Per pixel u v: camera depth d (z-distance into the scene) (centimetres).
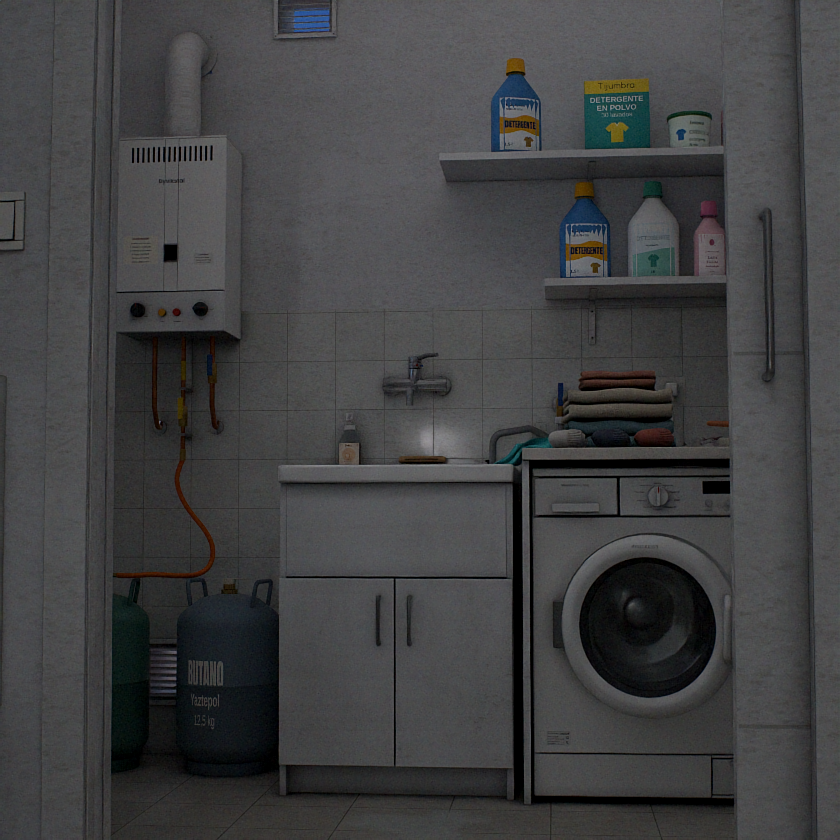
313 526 359.9
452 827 319.7
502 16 423.4
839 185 181.4
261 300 424.7
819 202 181.5
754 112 187.4
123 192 408.0
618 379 368.8
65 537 188.4
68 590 187.8
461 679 351.7
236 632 381.5
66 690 186.9
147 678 396.5
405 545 357.2
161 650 418.6
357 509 359.1
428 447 415.8
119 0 203.3
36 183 193.3
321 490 360.4
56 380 190.0
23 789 187.6
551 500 350.3
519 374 414.6
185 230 405.3
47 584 188.2
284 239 425.3
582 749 345.6
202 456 422.4
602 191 416.6
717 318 409.9
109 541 197.3
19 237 192.2
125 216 407.4
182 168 406.7
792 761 181.0
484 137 421.3
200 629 382.4
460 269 419.2
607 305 413.4
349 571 358.2
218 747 378.9
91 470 189.8
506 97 398.8
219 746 378.8
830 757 176.5
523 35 422.3
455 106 422.9
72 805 185.8
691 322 410.6
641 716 335.0
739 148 187.2
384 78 425.7
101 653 194.4
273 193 426.6
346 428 413.7
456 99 423.0
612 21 419.9
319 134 426.5
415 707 352.3
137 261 406.0
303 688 355.5
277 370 422.0
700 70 416.2
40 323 191.9
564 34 421.1
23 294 192.4
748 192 186.7
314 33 427.2
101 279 195.9
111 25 200.8
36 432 190.9
